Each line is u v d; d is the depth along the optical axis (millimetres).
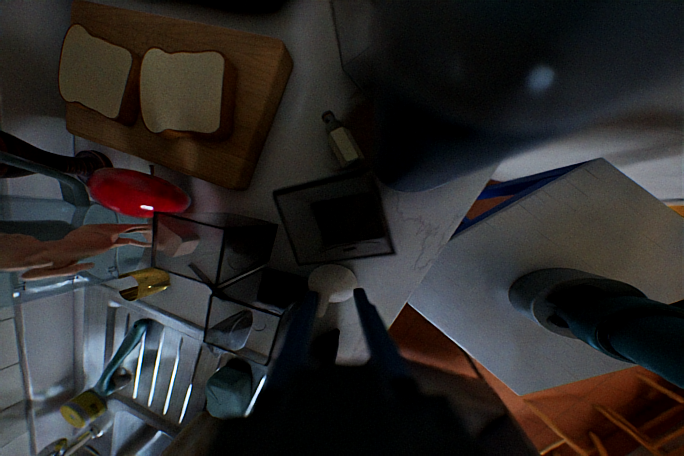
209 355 278
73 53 177
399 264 180
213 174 184
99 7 175
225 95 152
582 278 237
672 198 580
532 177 332
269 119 173
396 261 180
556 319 248
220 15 170
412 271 179
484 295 310
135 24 170
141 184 157
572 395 1016
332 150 172
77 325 337
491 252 294
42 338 307
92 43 170
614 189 245
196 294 252
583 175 250
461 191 156
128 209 162
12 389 312
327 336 195
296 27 158
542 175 312
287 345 89
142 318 296
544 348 306
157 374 319
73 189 180
